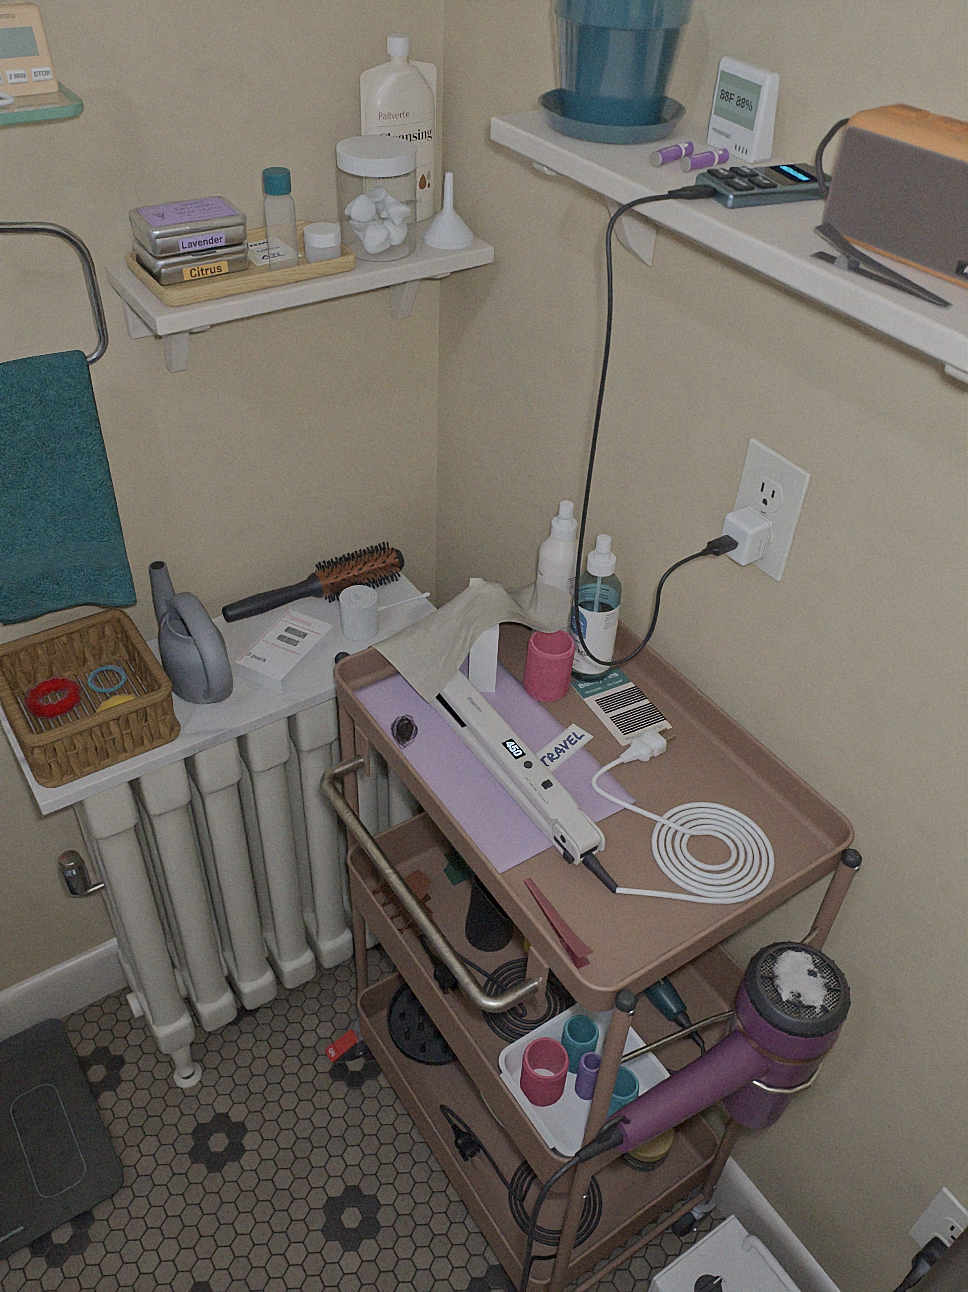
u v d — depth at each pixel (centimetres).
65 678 119.4
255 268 103.7
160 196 103.5
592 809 99.0
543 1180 106.3
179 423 118.7
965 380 59.4
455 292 125.3
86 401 103.0
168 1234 141.6
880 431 81.3
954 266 60.7
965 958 92.9
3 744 130.2
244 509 130.4
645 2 73.8
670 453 102.7
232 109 102.6
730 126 78.7
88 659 123.3
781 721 102.6
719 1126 141.3
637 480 108.5
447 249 110.7
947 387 75.2
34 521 107.1
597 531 117.6
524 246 110.9
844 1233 124.6
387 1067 145.7
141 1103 154.6
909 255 62.6
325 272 103.6
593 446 79.3
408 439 138.7
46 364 99.7
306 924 161.9
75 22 91.2
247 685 123.9
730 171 73.0
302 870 155.8
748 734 102.5
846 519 87.1
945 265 61.1
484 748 102.1
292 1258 140.1
